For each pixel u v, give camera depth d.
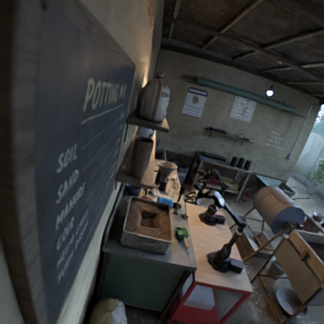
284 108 3.385
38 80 0.152
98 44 0.267
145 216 1.559
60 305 0.385
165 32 3.173
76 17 0.181
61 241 0.315
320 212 4.437
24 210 0.180
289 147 3.942
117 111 0.568
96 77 0.301
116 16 0.403
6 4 0.103
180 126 4.101
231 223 3.239
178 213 1.823
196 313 1.531
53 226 0.265
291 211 2.106
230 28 2.140
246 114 3.815
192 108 3.922
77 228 0.409
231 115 3.868
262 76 3.478
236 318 1.650
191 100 3.862
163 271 1.329
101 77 0.327
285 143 3.923
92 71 0.275
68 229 0.343
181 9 2.059
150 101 1.058
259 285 2.065
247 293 1.225
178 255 1.329
